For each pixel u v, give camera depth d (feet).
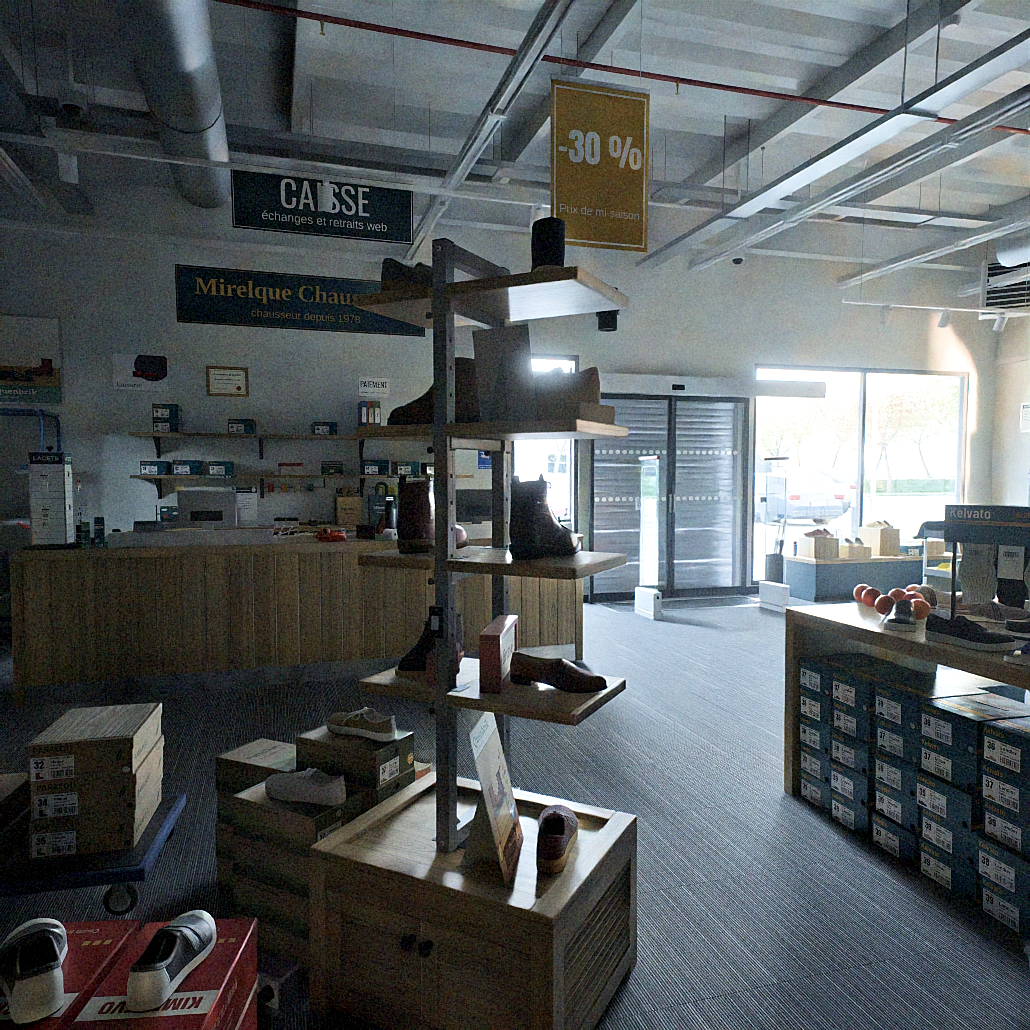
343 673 16.947
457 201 24.169
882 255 29.051
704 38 17.844
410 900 6.058
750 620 23.646
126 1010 3.203
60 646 15.266
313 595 16.645
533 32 11.944
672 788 11.086
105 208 21.762
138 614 15.644
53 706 15.154
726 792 10.962
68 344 21.659
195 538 15.900
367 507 24.336
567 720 5.879
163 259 22.250
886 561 27.675
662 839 9.562
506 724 7.386
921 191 27.050
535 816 7.220
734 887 8.489
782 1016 6.538
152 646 15.753
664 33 17.627
